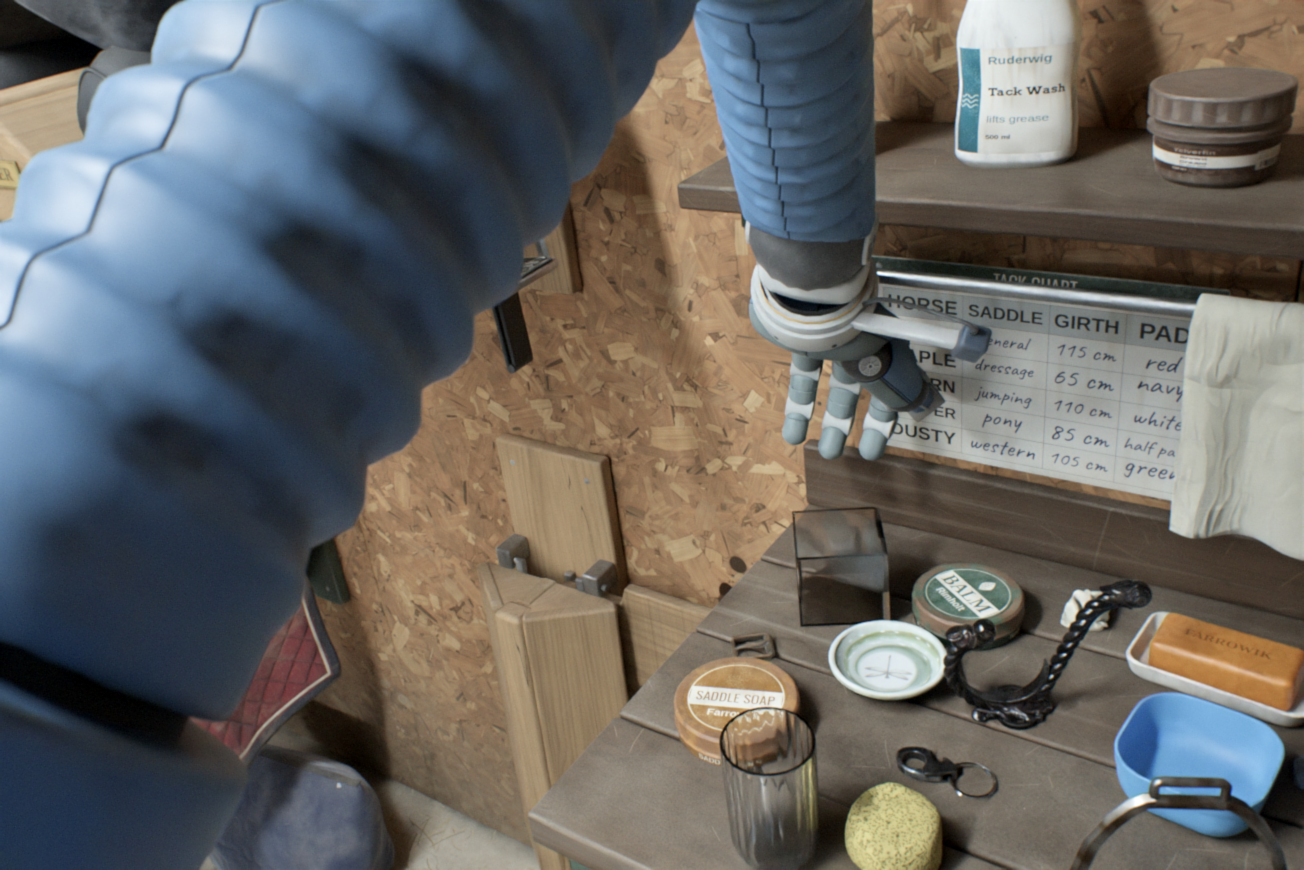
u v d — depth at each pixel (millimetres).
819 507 1210
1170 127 735
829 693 959
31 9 783
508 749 1841
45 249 217
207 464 219
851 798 858
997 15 780
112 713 215
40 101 814
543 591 1453
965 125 826
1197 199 723
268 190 231
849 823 798
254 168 230
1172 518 817
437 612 1777
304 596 1761
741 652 1019
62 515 201
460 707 1867
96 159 226
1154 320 934
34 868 192
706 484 1317
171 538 212
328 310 230
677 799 878
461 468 1573
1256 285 882
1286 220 674
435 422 1559
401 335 251
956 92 947
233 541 220
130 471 206
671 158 1139
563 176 281
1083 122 901
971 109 818
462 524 1632
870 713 933
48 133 800
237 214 224
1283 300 876
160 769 205
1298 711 870
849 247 718
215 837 234
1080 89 891
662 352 1263
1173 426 965
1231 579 982
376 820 1848
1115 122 887
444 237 255
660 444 1330
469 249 264
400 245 241
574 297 1302
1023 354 1013
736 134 599
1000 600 996
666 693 984
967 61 805
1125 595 846
